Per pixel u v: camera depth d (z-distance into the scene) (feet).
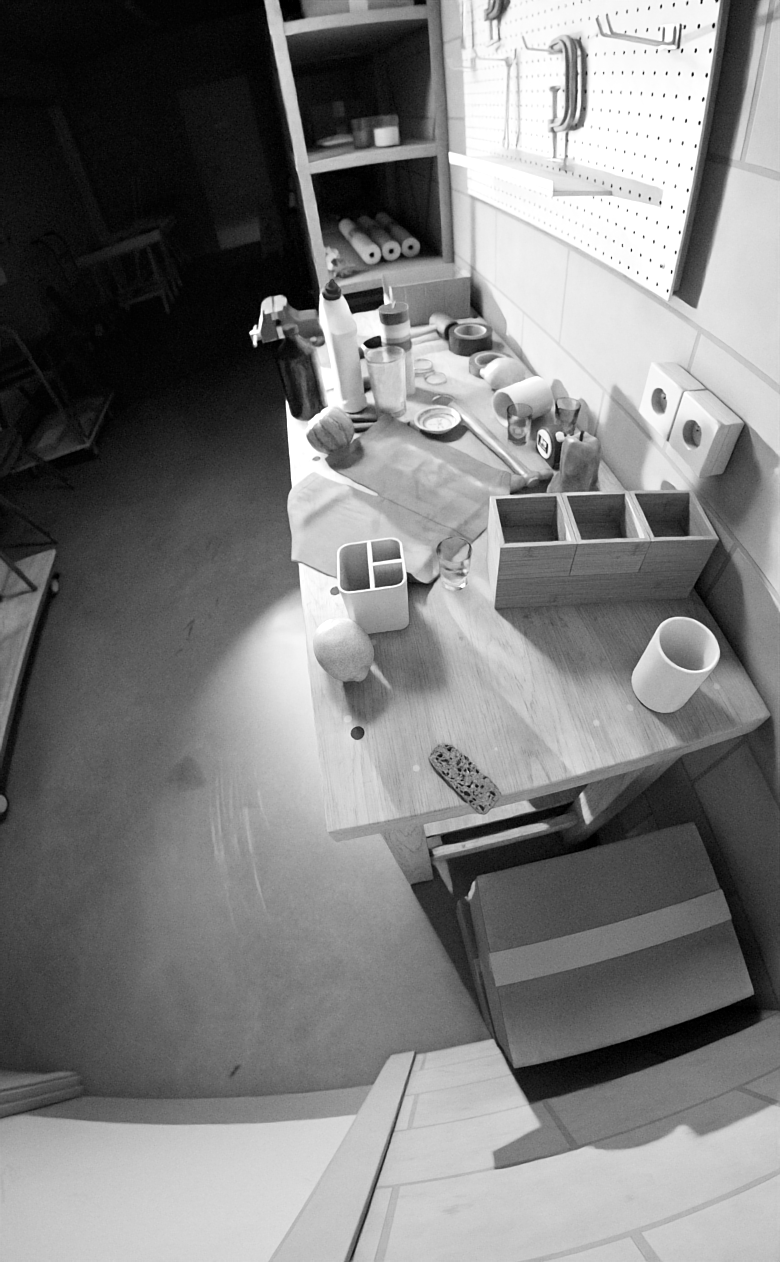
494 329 4.103
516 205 2.768
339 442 3.027
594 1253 0.696
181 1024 3.658
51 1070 3.400
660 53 1.179
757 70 0.938
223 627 6.199
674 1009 1.821
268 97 14.468
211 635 6.149
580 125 1.816
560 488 2.587
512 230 3.114
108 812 4.913
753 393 1.557
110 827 4.811
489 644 2.204
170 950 4.050
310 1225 1.003
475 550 2.539
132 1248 1.075
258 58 13.207
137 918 4.241
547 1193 1.017
